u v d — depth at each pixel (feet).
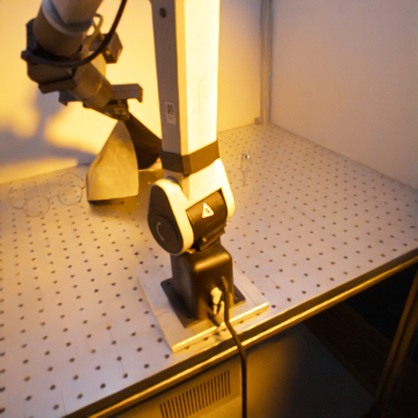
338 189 2.379
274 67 3.253
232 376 3.161
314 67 2.812
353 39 2.411
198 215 1.311
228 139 3.259
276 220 2.116
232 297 1.491
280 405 3.282
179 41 0.964
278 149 2.997
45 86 1.629
